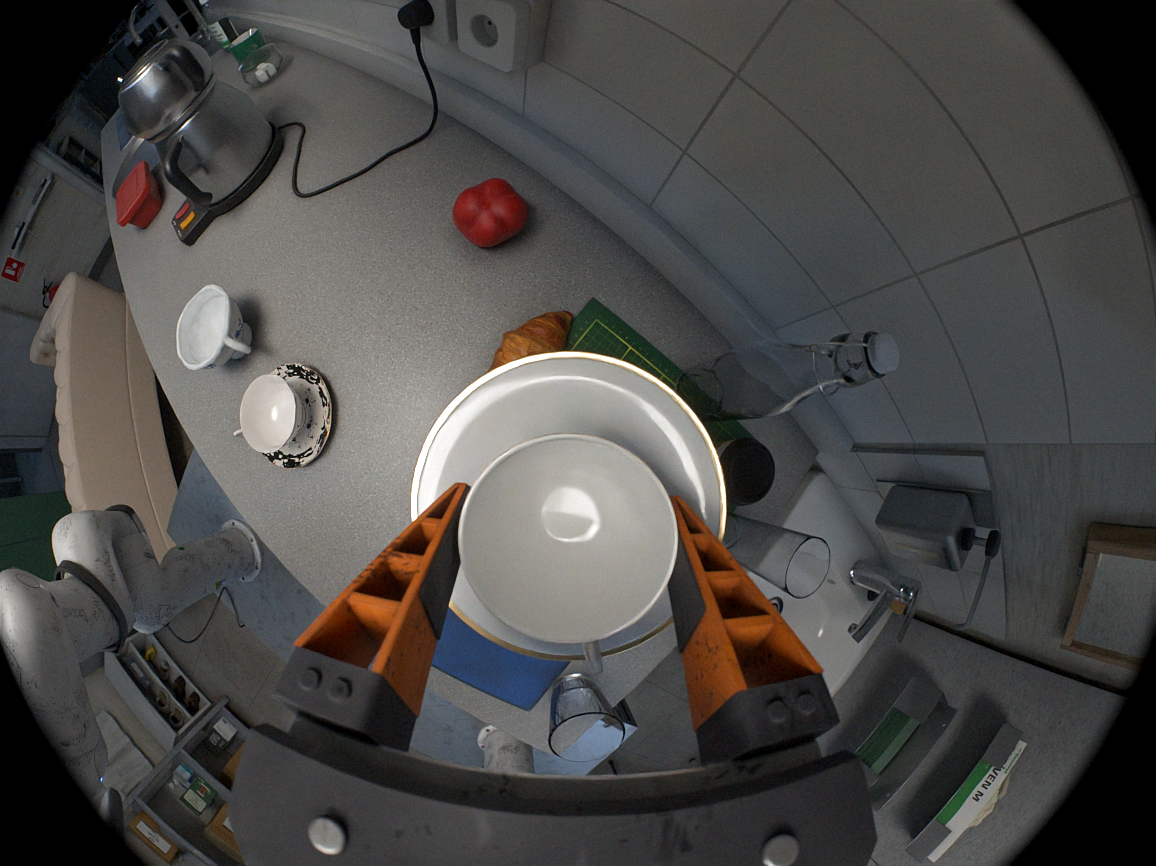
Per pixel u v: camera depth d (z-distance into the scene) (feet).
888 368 0.525
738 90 0.558
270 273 1.108
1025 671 0.654
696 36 0.478
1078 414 0.293
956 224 0.405
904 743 1.122
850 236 0.683
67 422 1.086
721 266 1.172
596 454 0.408
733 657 0.190
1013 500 0.656
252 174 0.985
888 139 0.399
